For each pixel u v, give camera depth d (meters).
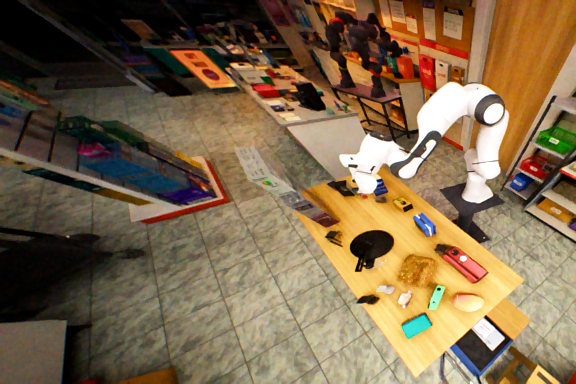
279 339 1.218
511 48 1.574
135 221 1.559
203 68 3.053
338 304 1.382
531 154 2.086
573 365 1.284
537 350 1.320
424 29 1.937
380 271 0.742
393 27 2.205
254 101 3.312
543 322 1.442
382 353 1.224
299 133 1.488
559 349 1.337
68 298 1.246
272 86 1.784
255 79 1.762
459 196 1.150
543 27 1.345
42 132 1.222
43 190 1.750
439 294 0.654
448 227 0.916
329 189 1.000
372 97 2.241
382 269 0.748
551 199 1.766
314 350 1.199
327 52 3.102
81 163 1.197
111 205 1.720
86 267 1.375
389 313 0.650
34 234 1.295
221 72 3.181
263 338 1.213
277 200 1.947
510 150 2.342
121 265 1.406
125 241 1.523
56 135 1.281
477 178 0.943
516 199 2.326
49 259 1.229
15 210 1.599
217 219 1.735
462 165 2.682
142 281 1.352
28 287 1.117
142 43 3.226
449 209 2.106
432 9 1.737
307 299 1.383
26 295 1.120
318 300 1.386
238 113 2.994
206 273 1.429
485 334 0.997
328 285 1.460
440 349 0.598
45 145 1.175
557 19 1.268
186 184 1.592
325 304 1.374
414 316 0.651
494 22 1.532
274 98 1.625
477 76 1.901
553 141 1.489
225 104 3.140
